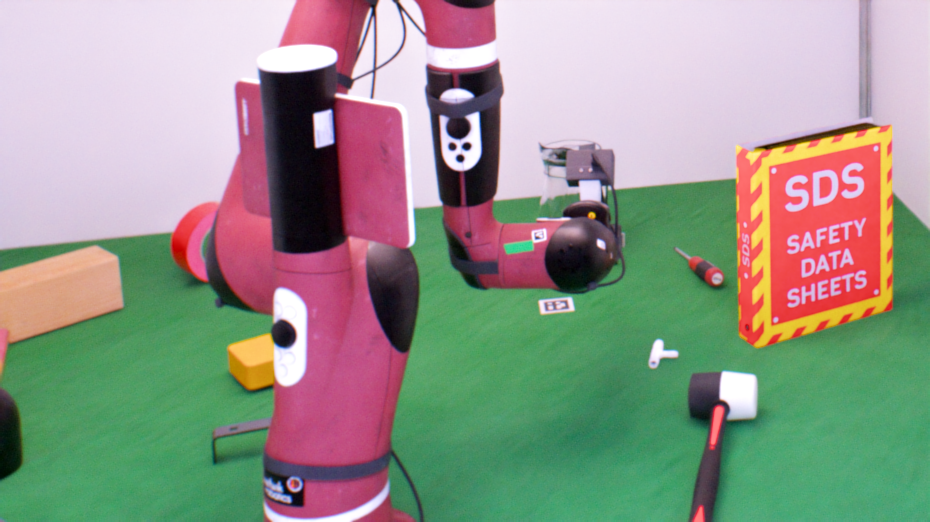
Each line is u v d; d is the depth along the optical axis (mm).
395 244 1669
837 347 2310
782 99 3069
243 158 1768
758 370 2239
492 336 2371
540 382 2216
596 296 2512
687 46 3001
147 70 2784
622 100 2994
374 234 1680
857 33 3076
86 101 2772
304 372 1690
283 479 1707
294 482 1703
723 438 2046
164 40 2779
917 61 2791
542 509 1886
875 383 2193
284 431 1705
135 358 2334
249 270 1798
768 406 2131
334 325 1696
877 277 2413
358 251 1754
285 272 1680
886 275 2423
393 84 2887
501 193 2979
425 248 2738
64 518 1908
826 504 1884
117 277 2499
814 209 2322
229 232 1830
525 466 1987
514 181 2980
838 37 3069
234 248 1817
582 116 2983
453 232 1959
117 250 2769
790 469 1965
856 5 3063
